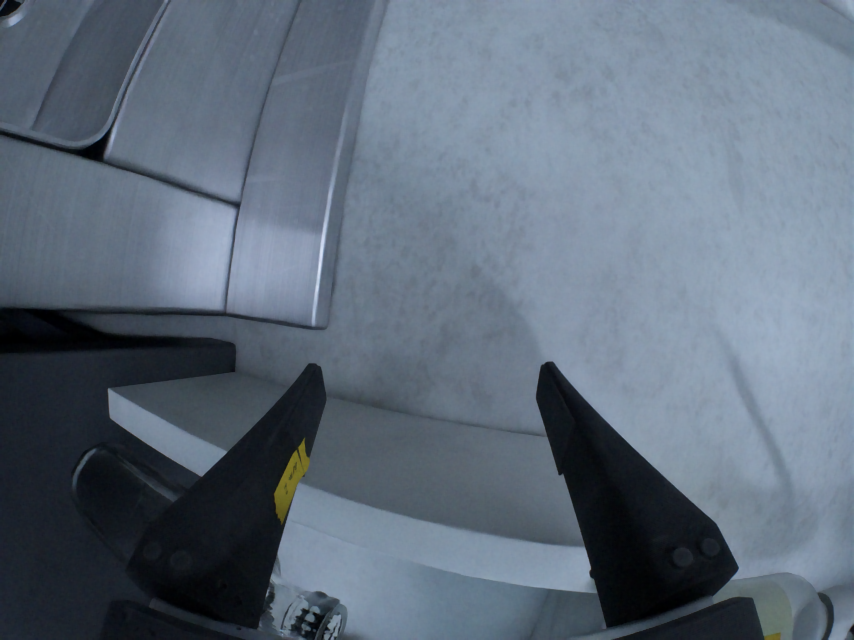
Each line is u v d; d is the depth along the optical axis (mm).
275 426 88
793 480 153
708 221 179
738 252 173
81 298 140
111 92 135
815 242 151
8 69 136
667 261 188
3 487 83
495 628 212
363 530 110
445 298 226
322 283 231
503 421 216
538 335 210
